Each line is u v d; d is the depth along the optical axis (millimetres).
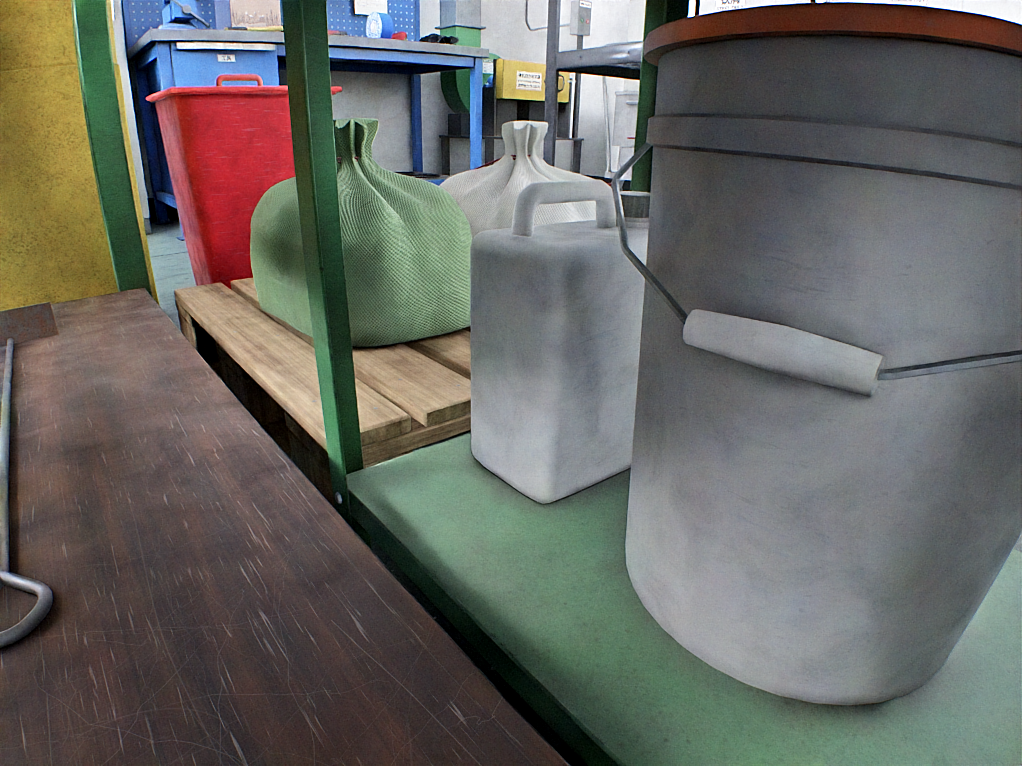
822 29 215
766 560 334
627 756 332
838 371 247
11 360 639
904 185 225
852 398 272
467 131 3685
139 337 729
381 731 257
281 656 293
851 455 284
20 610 307
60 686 265
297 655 294
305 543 374
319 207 489
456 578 466
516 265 481
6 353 655
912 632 327
